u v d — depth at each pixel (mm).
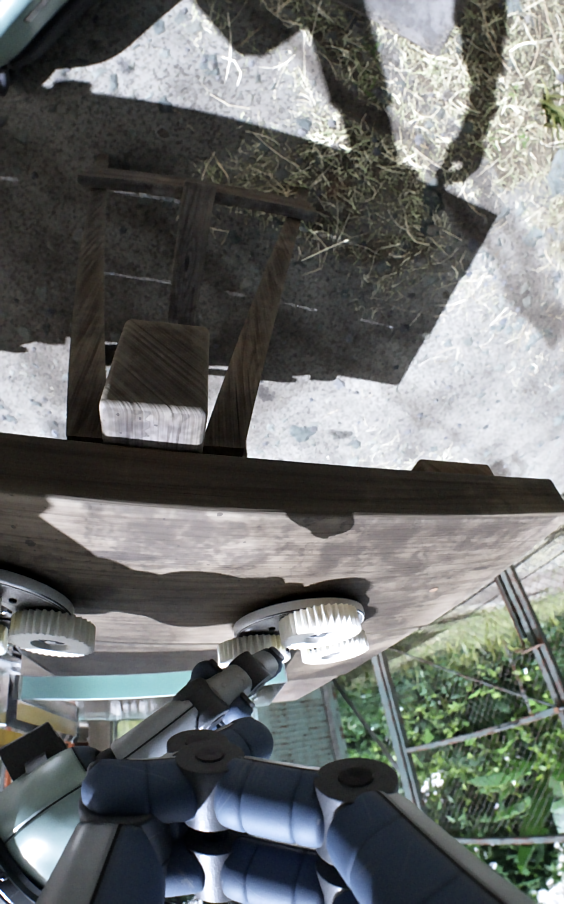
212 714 155
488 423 1461
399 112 689
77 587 189
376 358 1154
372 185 799
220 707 159
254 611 229
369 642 358
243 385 246
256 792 65
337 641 232
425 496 200
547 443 1643
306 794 63
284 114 669
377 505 186
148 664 315
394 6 529
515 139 743
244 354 270
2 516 138
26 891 85
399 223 872
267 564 196
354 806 57
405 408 1324
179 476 162
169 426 163
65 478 143
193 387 170
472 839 1804
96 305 268
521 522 219
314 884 56
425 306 1050
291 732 2947
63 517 144
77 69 530
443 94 664
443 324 1102
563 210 881
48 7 342
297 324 1031
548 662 1828
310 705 3194
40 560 165
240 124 670
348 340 1087
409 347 1143
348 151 739
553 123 661
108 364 1011
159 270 860
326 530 181
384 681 3068
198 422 164
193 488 161
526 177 812
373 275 962
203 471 168
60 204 703
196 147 687
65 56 507
